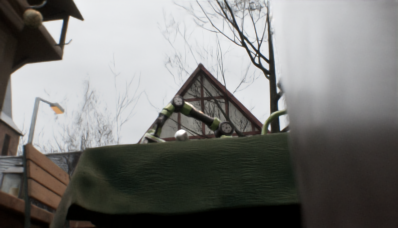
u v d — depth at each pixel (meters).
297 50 0.246
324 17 0.175
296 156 0.285
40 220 1.802
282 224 1.799
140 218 1.897
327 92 0.182
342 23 0.150
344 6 0.146
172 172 1.110
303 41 0.225
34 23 1.115
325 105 0.188
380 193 0.127
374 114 0.126
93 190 1.089
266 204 1.040
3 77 1.169
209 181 1.087
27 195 1.373
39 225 1.846
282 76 0.322
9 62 1.208
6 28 0.752
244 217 1.847
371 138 0.131
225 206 1.054
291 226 1.846
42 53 1.345
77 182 1.086
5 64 1.185
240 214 1.854
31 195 1.363
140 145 1.168
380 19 0.114
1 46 0.731
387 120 0.116
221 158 1.112
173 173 1.109
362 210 0.146
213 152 1.123
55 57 1.371
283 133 1.140
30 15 1.104
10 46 1.220
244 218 1.845
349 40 0.144
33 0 1.510
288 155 1.096
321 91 0.193
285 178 1.071
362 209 0.146
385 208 0.124
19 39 1.267
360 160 0.144
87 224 2.011
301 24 0.227
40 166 1.520
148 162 1.131
